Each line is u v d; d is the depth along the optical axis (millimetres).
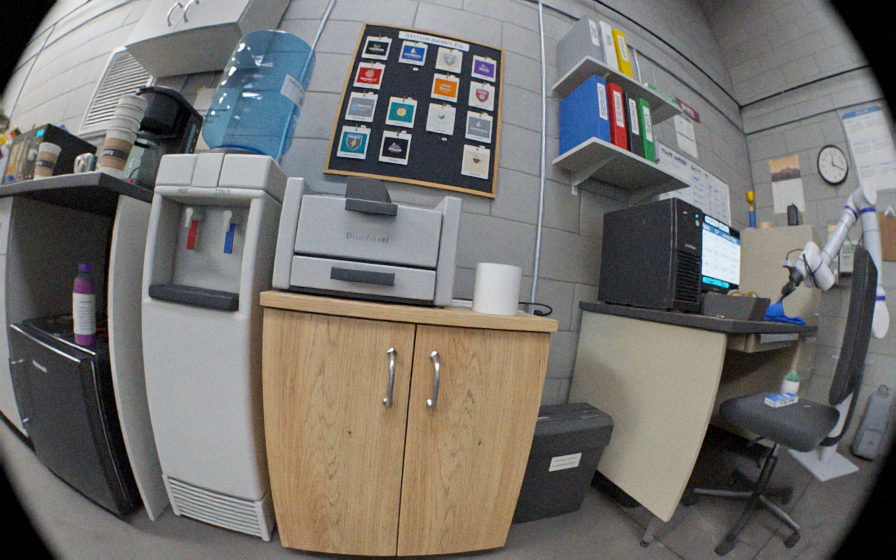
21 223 304
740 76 1563
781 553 286
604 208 1294
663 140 1400
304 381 561
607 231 1138
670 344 773
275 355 548
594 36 955
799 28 686
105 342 496
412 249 635
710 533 569
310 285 589
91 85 698
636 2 1411
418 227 637
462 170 1131
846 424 286
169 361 526
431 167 1113
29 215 338
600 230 1290
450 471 628
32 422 262
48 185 292
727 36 1535
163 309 523
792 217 1103
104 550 223
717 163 1539
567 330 1264
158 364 518
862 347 294
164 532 427
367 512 589
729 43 1546
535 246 1222
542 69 1207
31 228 358
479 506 646
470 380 631
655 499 662
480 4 1154
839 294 901
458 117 1130
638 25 1332
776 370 906
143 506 467
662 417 742
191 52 729
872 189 393
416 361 607
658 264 869
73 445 323
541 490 827
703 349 651
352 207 582
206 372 549
